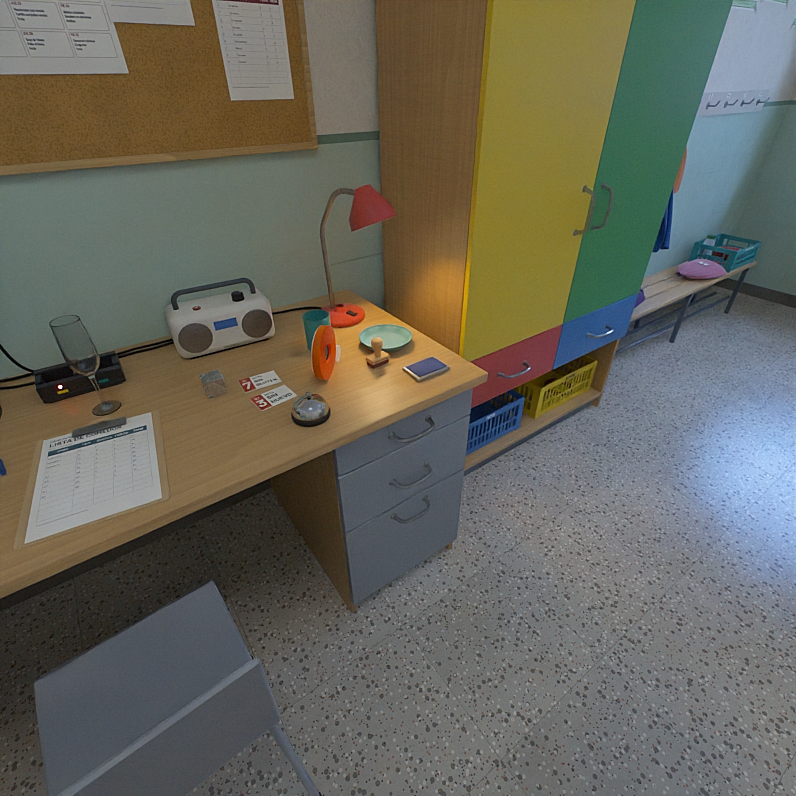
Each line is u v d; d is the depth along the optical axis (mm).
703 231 2999
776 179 3012
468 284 1254
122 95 989
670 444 1992
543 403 1979
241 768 1064
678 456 1928
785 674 1220
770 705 1160
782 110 2837
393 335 1270
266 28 1081
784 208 3029
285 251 1387
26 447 898
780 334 2836
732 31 2163
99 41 929
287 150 1233
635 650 1274
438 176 1202
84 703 807
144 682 835
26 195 987
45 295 1090
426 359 1141
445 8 1003
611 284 1706
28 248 1030
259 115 1160
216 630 913
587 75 1144
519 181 1180
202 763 664
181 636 902
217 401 1021
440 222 1257
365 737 1112
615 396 2299
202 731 603
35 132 938
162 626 917
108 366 1105
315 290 1512
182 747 592
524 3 948
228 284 1172
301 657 1268
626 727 1123
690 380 2414
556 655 1265
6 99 893
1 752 1096
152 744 536
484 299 1321
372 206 1077
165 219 1160
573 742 1099
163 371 1131
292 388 1062
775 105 2753
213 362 1165
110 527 732
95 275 1130
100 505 765
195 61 1034
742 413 2171
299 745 1100
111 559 1532
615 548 1552
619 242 1600
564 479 1824
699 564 1498
